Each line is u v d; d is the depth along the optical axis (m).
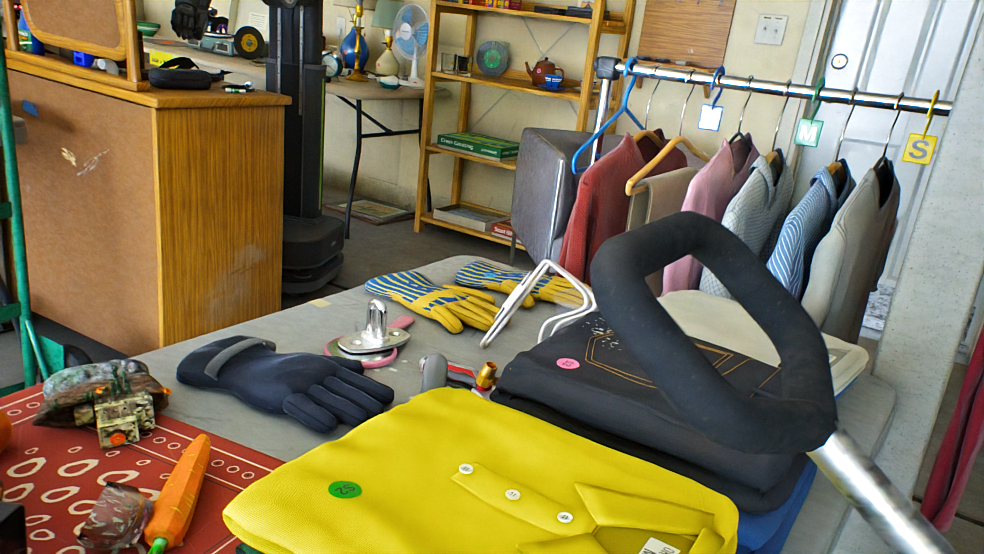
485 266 1.367
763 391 0.771
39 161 2.448
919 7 3.285
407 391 0.946
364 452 0.597
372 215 4.408
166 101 2.111
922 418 1.151
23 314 2.123
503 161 3.977
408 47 4.132
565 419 0.761
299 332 1.073
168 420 0.832
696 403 0.352
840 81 3.480
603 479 0.598
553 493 0.577
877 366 1.167
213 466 0.763
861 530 1.231
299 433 0.833
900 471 1.183
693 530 0.553
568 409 0.745
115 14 2.165
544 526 0.540
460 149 4.076
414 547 0.504
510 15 4.136
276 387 0.853
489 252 4.103
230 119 2.305
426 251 3.996
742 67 3.570
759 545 0.686
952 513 1.307
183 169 2.221
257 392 0.854
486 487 0.573
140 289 2.324
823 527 0.784
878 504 0.392
